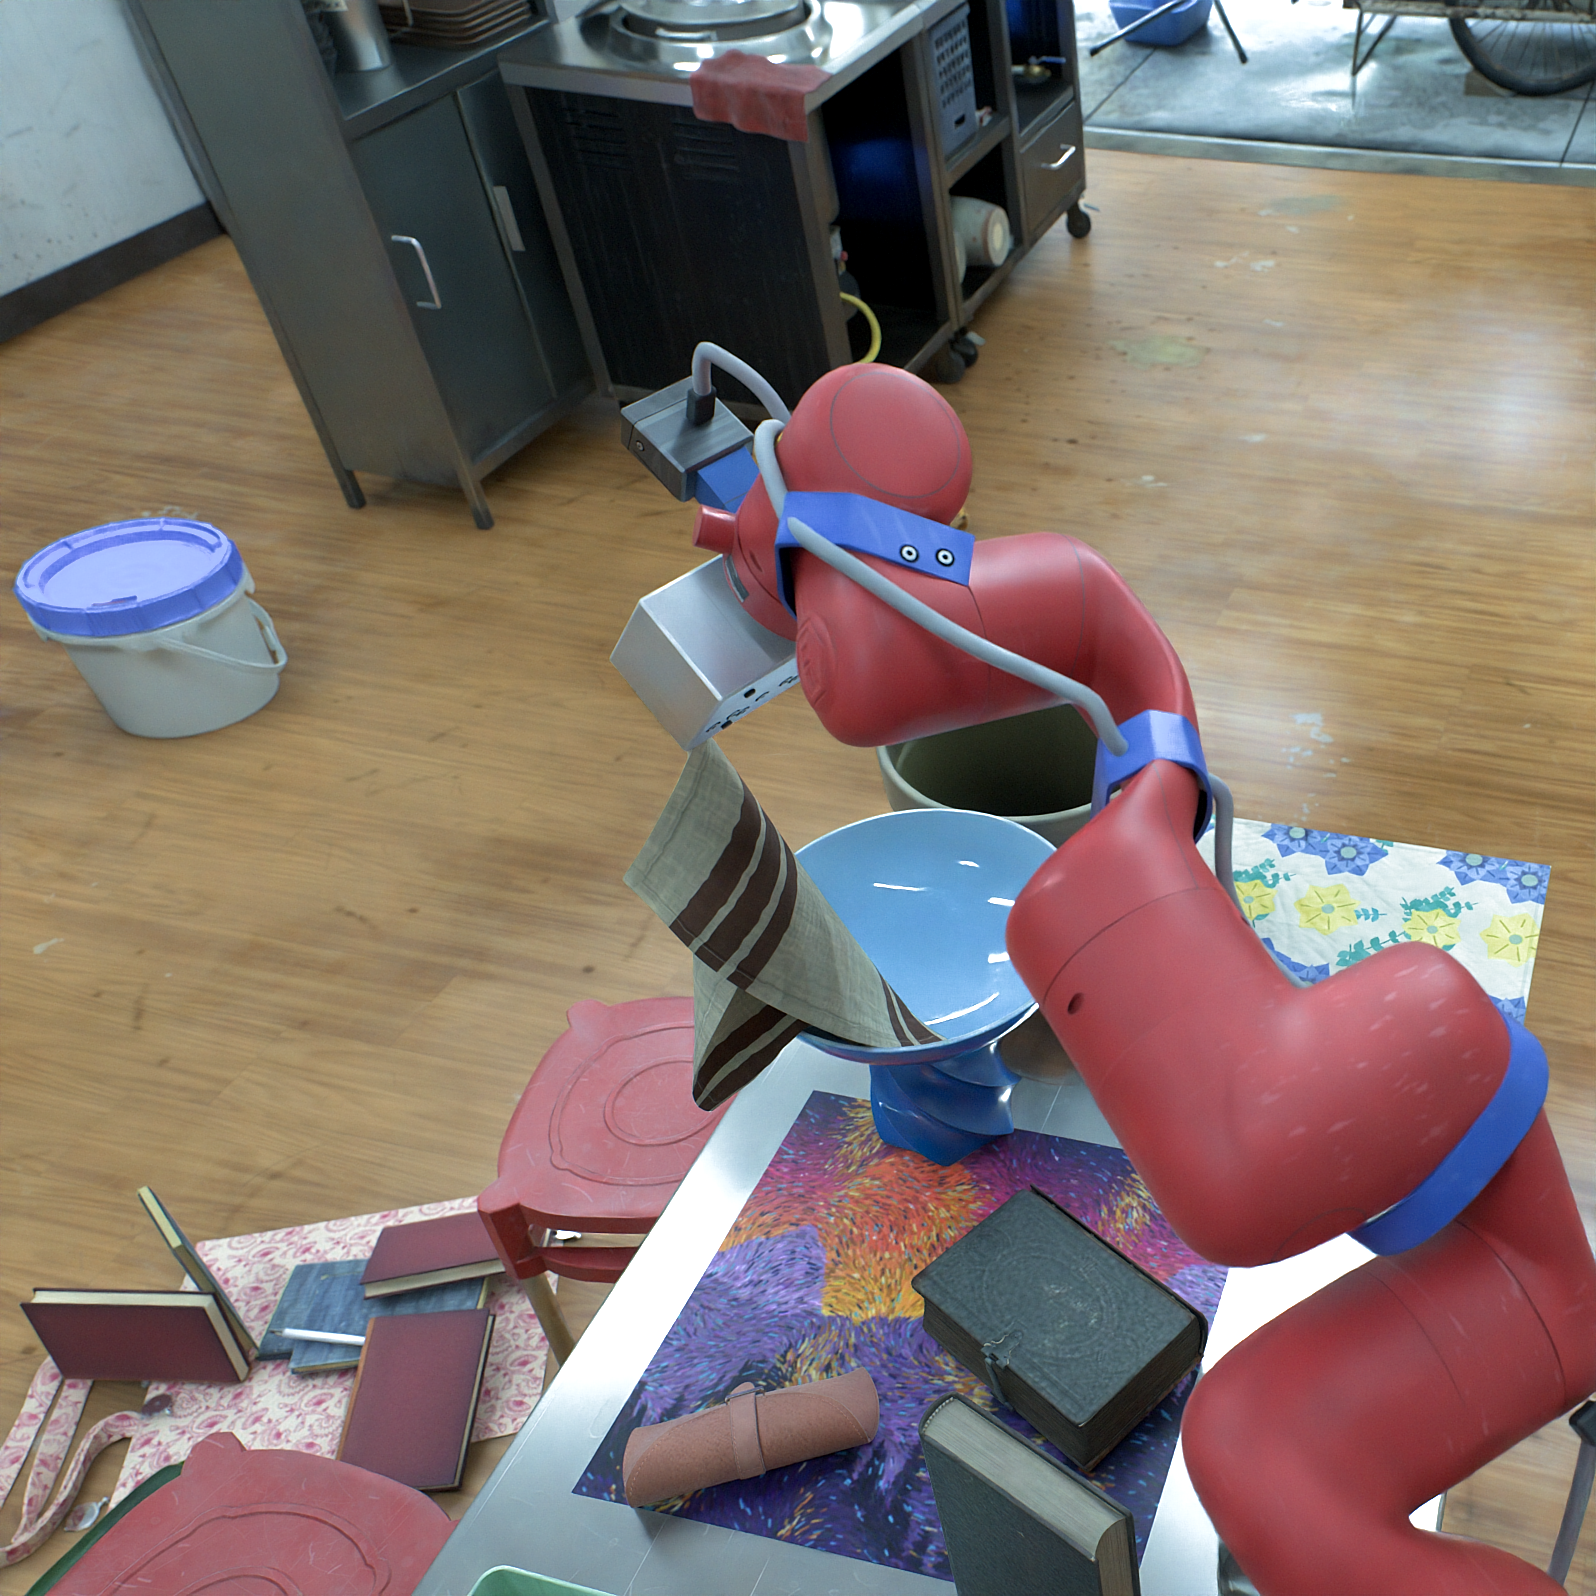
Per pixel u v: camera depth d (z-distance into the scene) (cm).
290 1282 215.1
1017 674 65.4
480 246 346.8
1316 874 158.7
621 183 343.5
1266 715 305.6
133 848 282.3
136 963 262.2
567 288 371.3
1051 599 70.2
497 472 376.9
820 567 67.6
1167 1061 58.4
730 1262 127.1
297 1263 218.9
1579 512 357.7
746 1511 112.5
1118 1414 113.7
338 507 365.3
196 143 318.2
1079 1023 60.8
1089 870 61.5
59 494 368.8
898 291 402.4
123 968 261.4
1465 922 153.3
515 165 351.1
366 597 338.9
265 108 309.7
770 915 103.8
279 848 281.8
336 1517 143.5
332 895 272.9
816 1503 112.7
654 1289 125.6
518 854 279.7
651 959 260.4
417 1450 196.4
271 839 283.5
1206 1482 59.9
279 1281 217.0
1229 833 69.2
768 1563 110.0
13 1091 243.6
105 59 438.4
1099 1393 111.3
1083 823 133.3
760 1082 140.5
